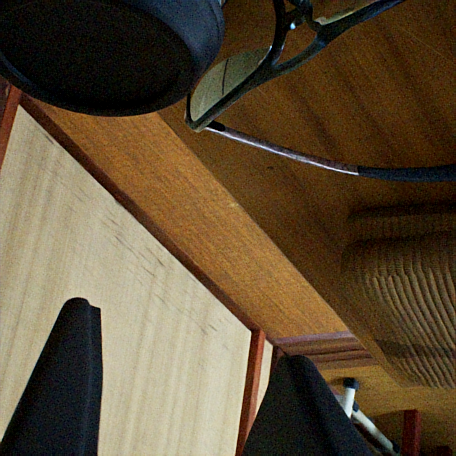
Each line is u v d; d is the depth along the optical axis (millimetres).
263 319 2296
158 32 296
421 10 435
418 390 2494
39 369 91
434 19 438
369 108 490
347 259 547
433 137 502
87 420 87
